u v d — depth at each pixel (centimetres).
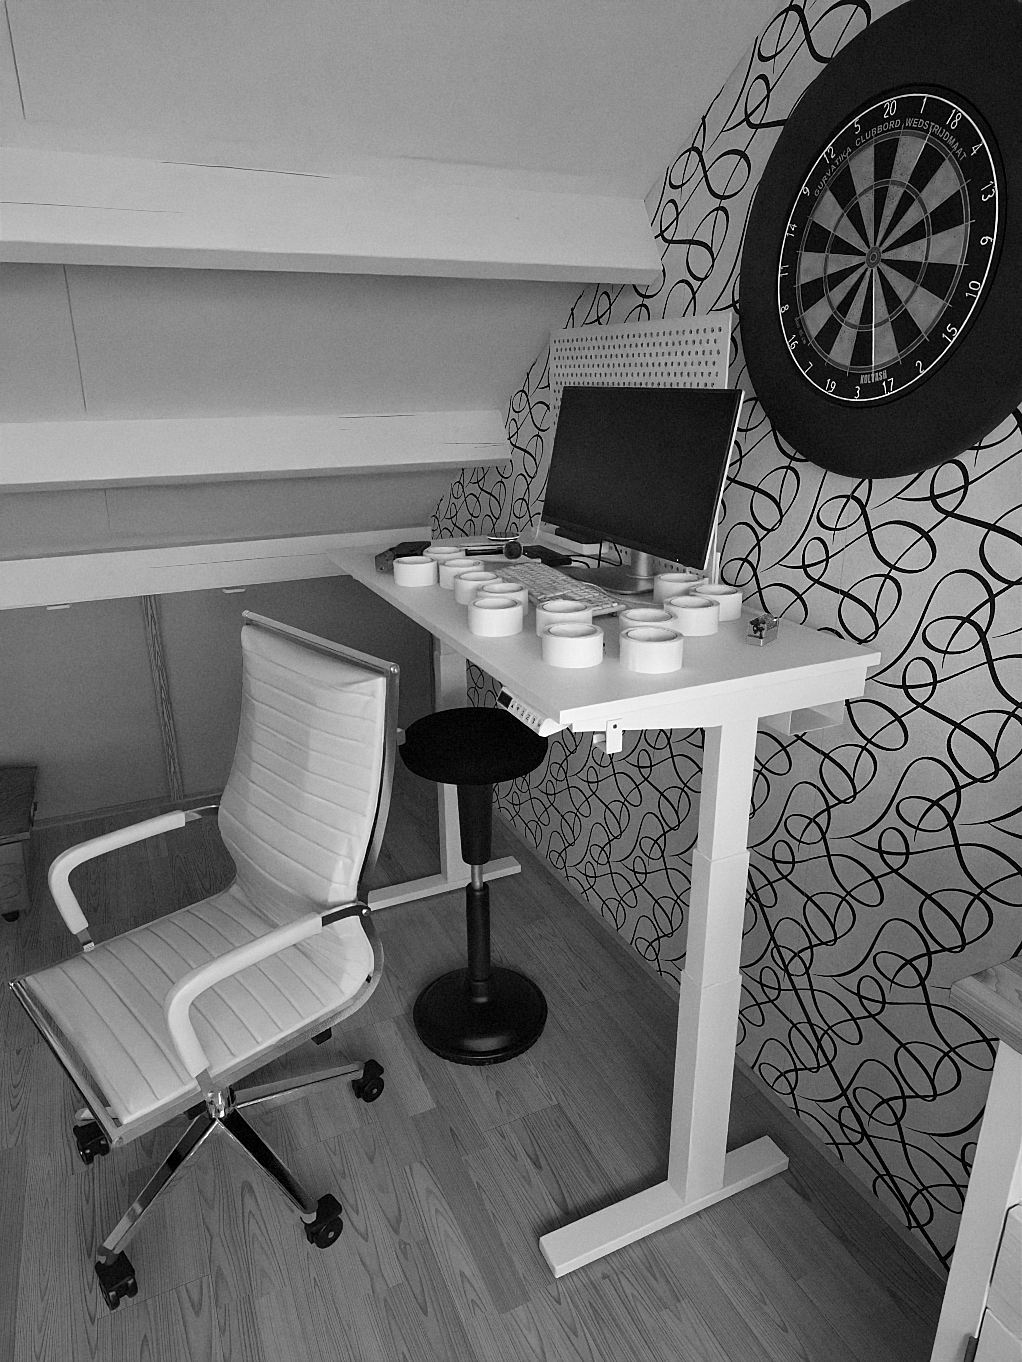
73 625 313.7
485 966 215.7
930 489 139.8
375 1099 199.9
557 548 236.3
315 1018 160.6
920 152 127.7
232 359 218.0
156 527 303.9
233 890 195.6
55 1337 151.4
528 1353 148.3
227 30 134.4
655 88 164.8
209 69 140.0
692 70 162.7
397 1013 227.4
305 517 325.4
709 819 145.4
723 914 151.0
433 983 231.2
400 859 299.6
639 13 148.2
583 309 225.4
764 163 161.6
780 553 173.0
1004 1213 92.6
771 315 159.3
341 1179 180.7
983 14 116.7
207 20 132.1
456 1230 169.7
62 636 313.2
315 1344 149.9
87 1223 171.7
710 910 149.3
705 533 164.5
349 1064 196.9
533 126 167.0
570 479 209.5
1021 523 126.9
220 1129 176.6
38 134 145.1
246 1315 154.7
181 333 203.5
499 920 265.7
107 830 320.5
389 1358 147.7
